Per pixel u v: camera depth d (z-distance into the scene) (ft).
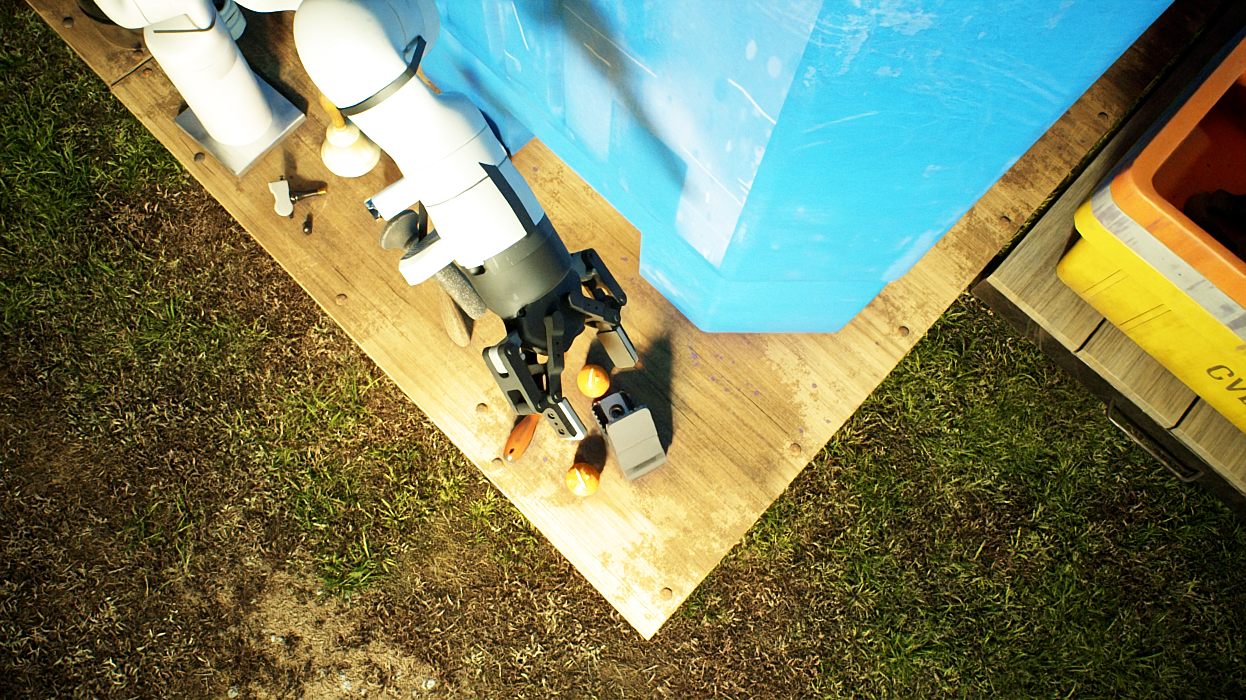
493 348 2.139
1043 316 4.109
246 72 3.815
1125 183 3.391
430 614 5.321
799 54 2.015
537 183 4.176
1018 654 5.377
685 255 3.422
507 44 3.182
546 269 2.144
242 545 5.366
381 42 1.846
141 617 5.228
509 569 5.428
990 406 5.957
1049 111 2.191
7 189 6.028
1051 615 5.493
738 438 3.843
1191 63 4.613
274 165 4.126
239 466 5.539
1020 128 2.264
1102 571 5.647
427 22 1.995
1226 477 3.970
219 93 3.729
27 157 6.105
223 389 5.631
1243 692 5.427
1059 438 5.886
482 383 3.854
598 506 3.715
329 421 5.667
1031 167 4.360
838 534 5.627
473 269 2.147
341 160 4.076
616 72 2.723
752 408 3.889
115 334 5.737
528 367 2.263
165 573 5.292
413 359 3.870
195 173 4.090
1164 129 3.439
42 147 6.116
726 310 3.634
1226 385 3.814
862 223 2.795
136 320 5.774
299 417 5.666
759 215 2.733
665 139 2.799
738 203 2.742
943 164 2.438
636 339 3.959
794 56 2.033
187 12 3.311
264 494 5.466
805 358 3.977
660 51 2.448
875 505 5.642
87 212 5.992
